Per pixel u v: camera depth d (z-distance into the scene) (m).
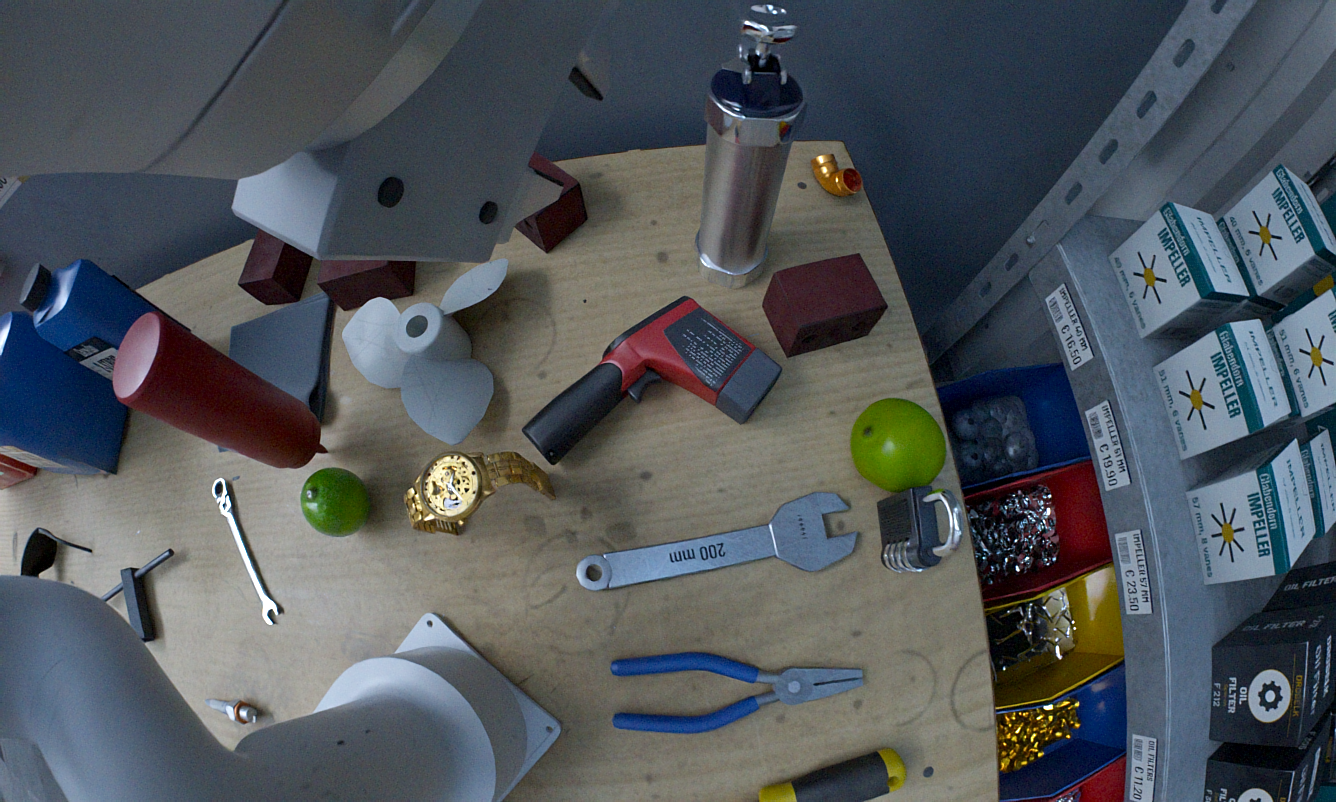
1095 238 0.334
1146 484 0.267
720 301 0.417
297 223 0.075
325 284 0.371
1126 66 0.371
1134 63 0.363
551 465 0.373
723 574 0.349
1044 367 0.641
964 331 0.488
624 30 0.374
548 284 0.422
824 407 0.389
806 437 0.381
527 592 0.343
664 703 0.320
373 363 0.377
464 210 0.113
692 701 0.320
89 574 0.315
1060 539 0.669
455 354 0.375
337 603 0.334
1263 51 0.243
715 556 0.345
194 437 0.374
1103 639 0.550
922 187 0.621
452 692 0.252
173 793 0.072
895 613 0.339
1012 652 0.598
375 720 0.199
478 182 0.112
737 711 0.308
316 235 0.074
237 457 0.369
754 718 0.316
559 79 0.119
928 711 0.313
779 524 0.350
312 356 0.393
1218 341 0.224
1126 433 0.282
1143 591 0.259
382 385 0.383
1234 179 0.384
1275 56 0.226
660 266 0.428
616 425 0.383
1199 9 0.123
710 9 0.362
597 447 0.378
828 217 0.448
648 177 0.461
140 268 0.452
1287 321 0.200
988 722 0.307
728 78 0.258
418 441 0.378
